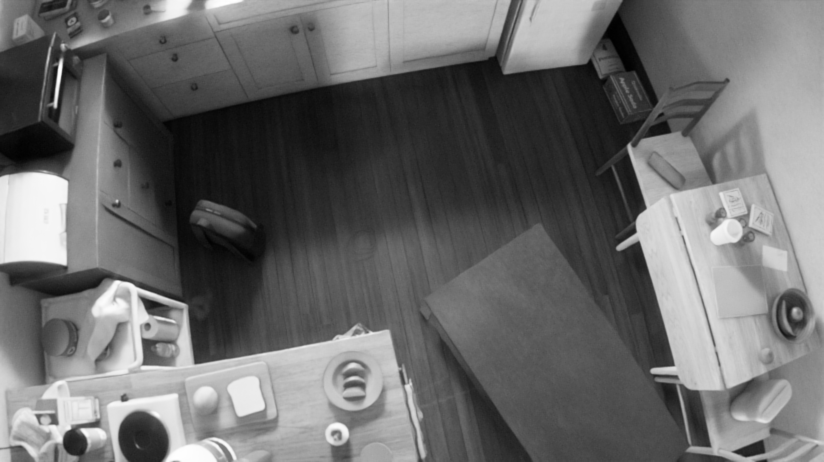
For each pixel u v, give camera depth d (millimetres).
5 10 1621
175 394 1373
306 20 2084
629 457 1800
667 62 2431
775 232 1789
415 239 2501
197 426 1352
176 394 1376
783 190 1789
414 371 2310
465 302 1973
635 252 2516
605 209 2582
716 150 2197
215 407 1346
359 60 2482
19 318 1527
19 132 1445
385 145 2649
